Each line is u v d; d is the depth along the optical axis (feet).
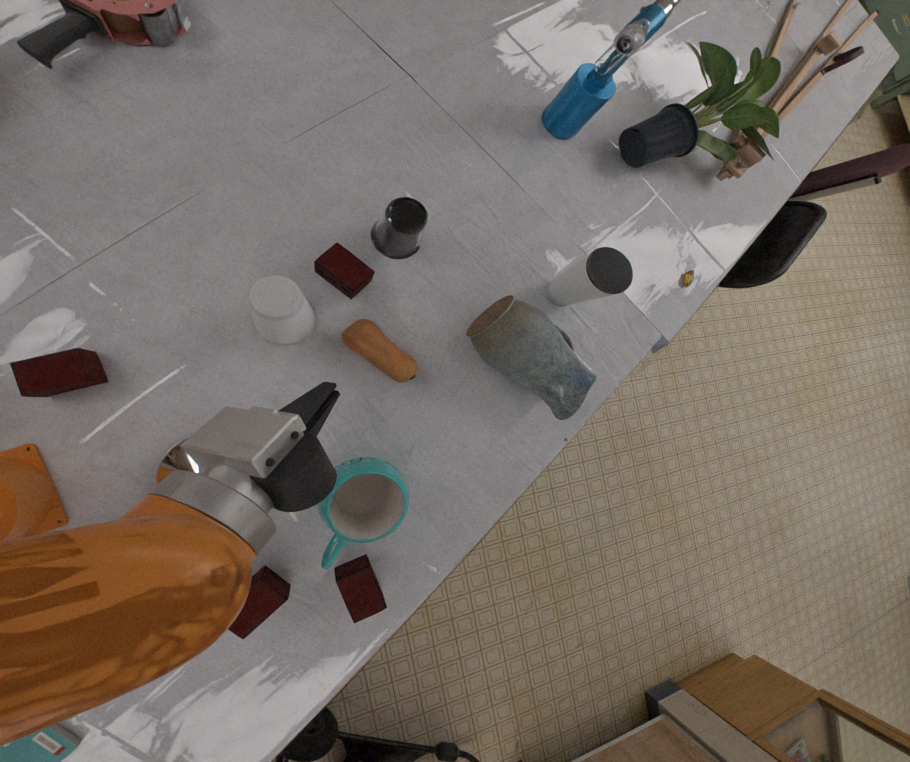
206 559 0.577
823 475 6.666
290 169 2.186
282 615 1.931
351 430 2.129
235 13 2.188
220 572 0.581
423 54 2.515
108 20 1.911
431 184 2.426
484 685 4.567
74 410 1.776
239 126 2.130
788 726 4.391
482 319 2.206
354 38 2.385
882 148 8.569
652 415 5.695
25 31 1.862
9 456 1.667
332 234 2.215
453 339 2.355
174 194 1.996
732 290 6.469
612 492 5.358
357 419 2.145
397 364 2.082
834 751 4.548
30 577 0.457
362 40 2.398
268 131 2.173
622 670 5.117
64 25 1.794
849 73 4.092
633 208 2.879
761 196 3.335
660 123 2.618
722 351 6.245
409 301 2.302
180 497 0.738
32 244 1.793
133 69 1.999
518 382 2.243
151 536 0.559
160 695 1.741
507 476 2.359
